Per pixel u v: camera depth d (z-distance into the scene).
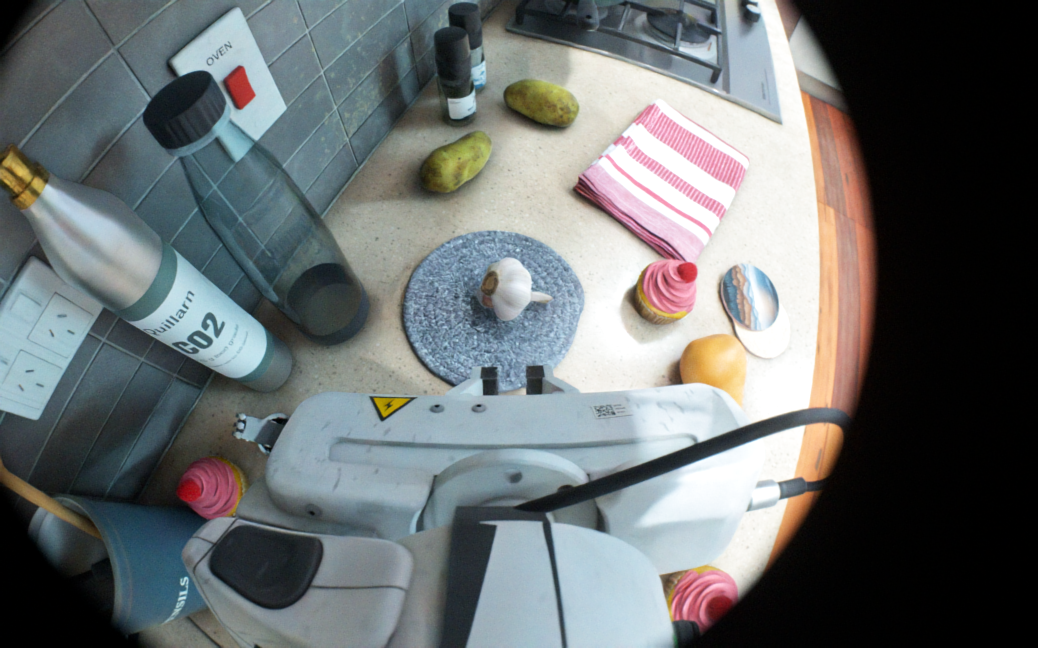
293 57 0.354
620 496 0.104
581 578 0.063
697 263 0.398
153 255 0.221
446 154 0.460
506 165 0.501
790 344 0.331
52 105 0.185
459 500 0.125
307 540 0.088
